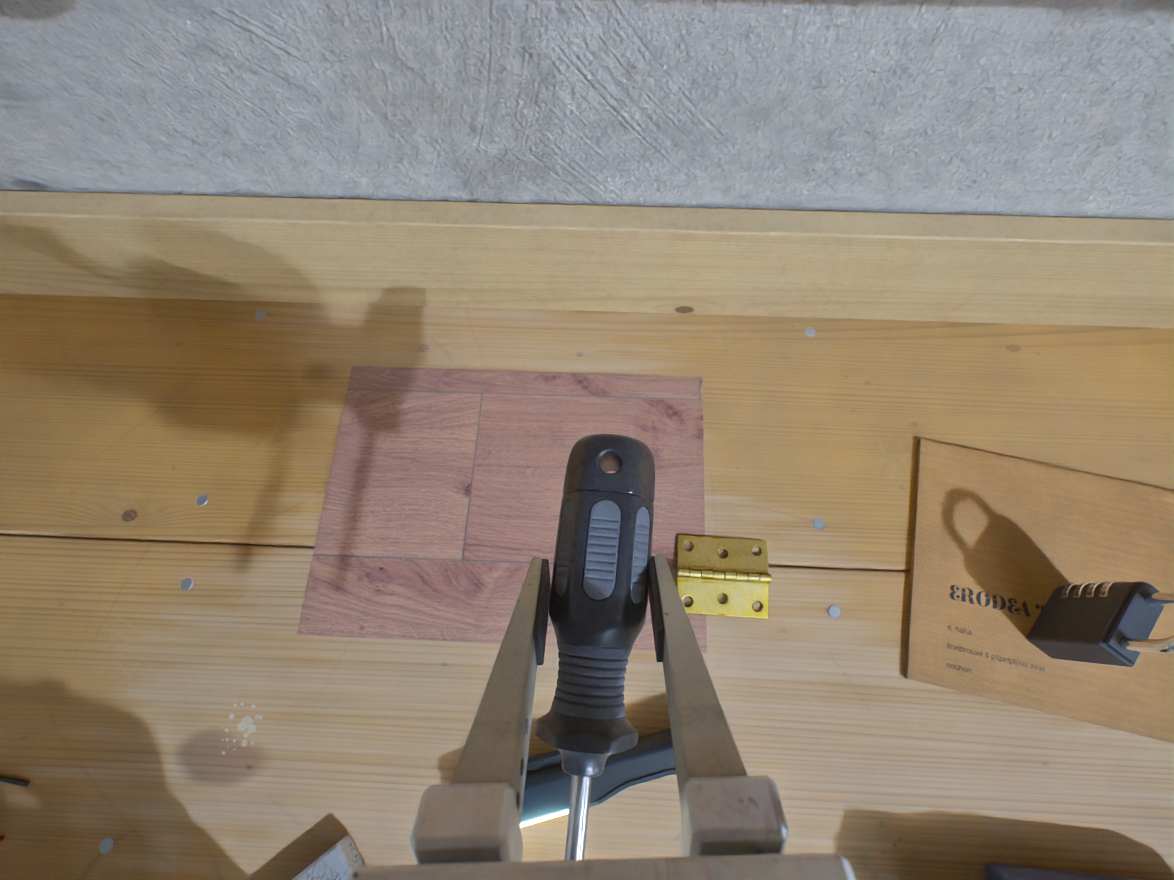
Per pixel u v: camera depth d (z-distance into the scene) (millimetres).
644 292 408
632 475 174
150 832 329
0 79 284
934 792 330
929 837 323
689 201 348
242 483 396
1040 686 344
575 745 152
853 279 381
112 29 257
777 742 340
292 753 341
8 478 399
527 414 409
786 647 357
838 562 374
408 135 308
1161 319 414
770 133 297
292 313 440
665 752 316
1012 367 418
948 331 428
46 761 341
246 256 385
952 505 380
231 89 285
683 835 116
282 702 350
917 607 360
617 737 155
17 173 349
